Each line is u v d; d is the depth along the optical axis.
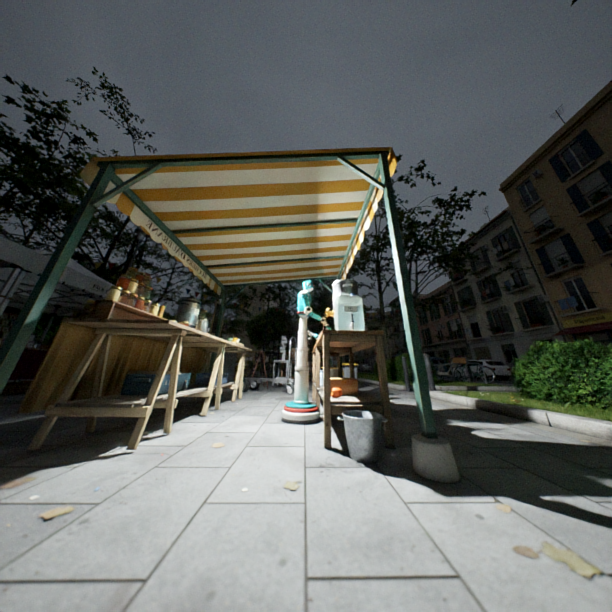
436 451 0.981
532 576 0.514
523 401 2.612
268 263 3.588
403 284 1.367
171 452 1.222
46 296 1.293
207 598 0.454
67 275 3.482
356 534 0.636
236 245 2.965
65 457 1.134
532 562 0.551
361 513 0.729
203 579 0.495
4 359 1.120
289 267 3.781
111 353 1.788
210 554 0.561
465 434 1.647
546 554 0.574
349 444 1.194
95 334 1.629
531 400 2.766
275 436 1.532
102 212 8.746
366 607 0.442
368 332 1.588
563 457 1.231
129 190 1.886
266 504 0.769
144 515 0.703
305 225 2.670
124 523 0.666
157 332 1.603
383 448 1.330
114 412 1.289
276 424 1.857
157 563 0.533
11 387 3.435
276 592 0.469
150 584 0.481
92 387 1.649
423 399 1.115
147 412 1.300
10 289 2.832
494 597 0.465
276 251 3.221
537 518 0.717
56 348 1.385
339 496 0.824
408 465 1.099
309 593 0.468
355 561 0.547
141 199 2.092
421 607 0.444
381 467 1.073
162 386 1.751
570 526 0.682
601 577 0.513
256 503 0.777
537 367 2.731
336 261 3.767
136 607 0.435
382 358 1.524
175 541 0.603
